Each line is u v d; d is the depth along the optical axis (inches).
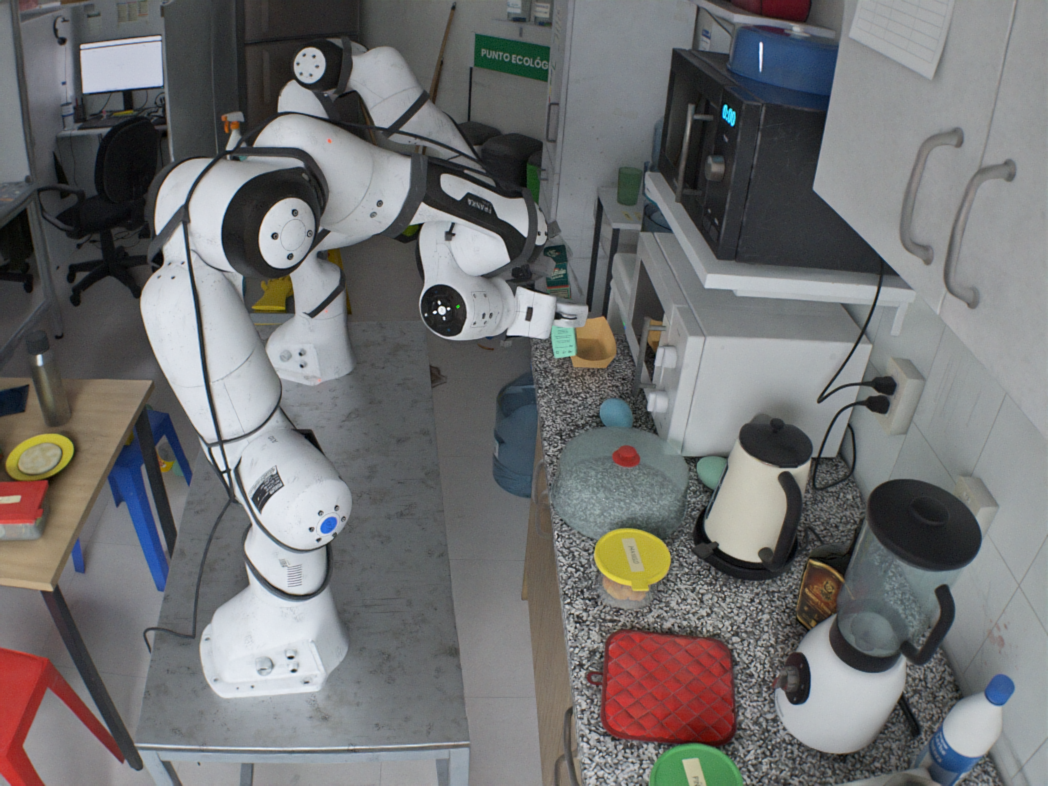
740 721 40.20
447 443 117.50
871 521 32.63
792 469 45.57
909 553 30.86
